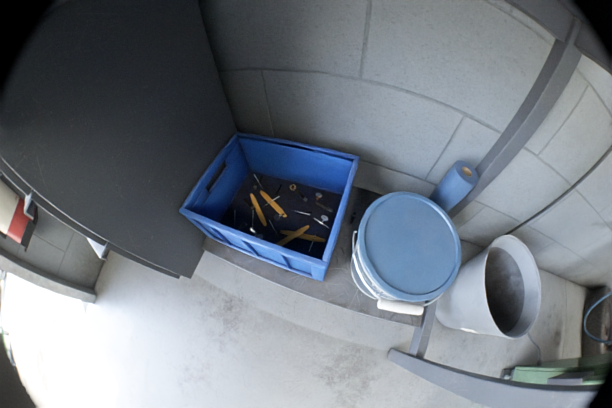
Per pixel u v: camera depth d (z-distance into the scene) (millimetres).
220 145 486
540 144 242
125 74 168
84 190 169
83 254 513
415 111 371
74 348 365
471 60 216
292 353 526
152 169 303
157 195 334
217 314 582
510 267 414
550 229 385
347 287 473
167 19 174
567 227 321
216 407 408
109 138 191
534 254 528
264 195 593
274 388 464
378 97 380
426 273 301
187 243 465
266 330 563
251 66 401
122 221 259
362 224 345
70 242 436
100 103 151
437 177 501
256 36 324
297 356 522
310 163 524
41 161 82
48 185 101
